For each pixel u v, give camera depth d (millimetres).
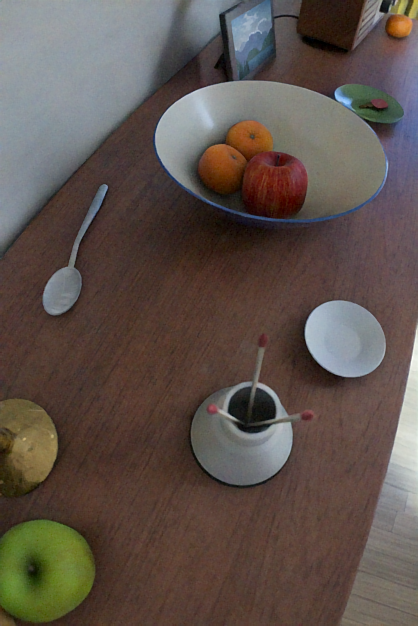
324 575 293
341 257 453
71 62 432
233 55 568
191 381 375
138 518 313
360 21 660
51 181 502
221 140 510
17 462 316
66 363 379
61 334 394
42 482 320
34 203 487
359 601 979
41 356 382
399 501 1122
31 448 324
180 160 455
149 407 361
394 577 1010
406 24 765
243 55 591
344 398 370
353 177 454
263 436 270
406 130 596
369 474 335
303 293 426
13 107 382
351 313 402
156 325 402
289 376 380
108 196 490
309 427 356
